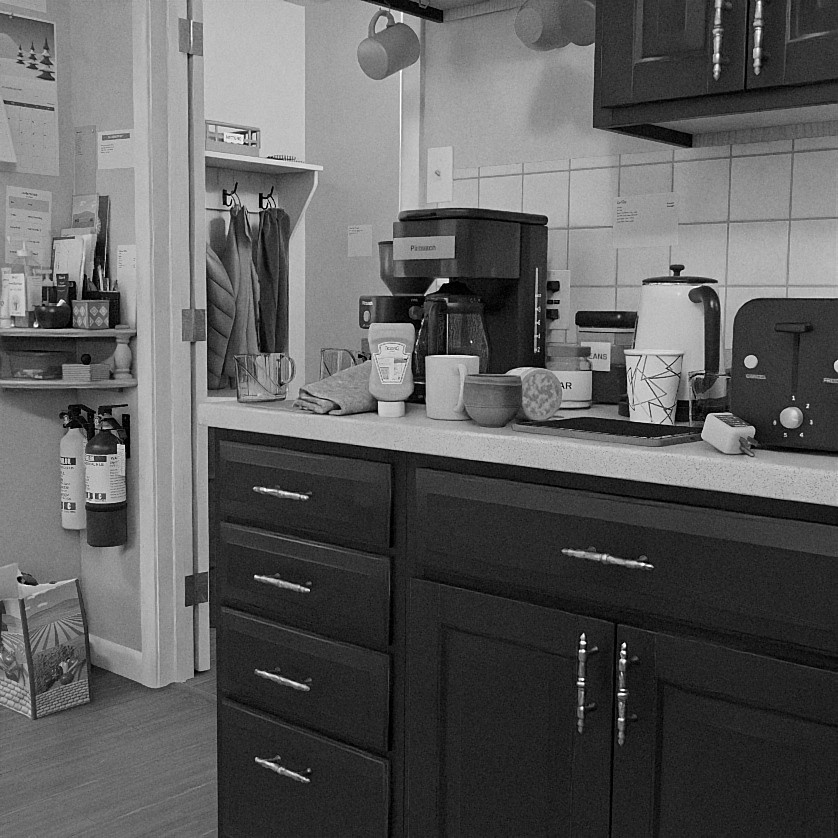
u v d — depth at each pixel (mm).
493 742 1605
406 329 1749
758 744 1338
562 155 2193
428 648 1672
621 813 1469
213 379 4804
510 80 2261
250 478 1914
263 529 1925
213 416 1947
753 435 1366
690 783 1401
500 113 2283
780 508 1318
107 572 3338
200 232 3194
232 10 4931
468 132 2340
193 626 3322
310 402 1807
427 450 1629
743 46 1595
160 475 3152
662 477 1380
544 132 2216
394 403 1759
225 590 1986
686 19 1653
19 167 3183
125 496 3185
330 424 1758
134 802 2475
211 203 4886
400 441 1663
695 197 2011
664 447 1430
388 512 1721
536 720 1552
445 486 1634
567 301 2199
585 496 1481
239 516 1957
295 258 5313
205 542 3289
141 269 3095
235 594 1969
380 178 5005
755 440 1351
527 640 1551
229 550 1965
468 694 1630
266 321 5034
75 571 3418
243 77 5004
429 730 1682
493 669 1596
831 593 1265
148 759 2706
